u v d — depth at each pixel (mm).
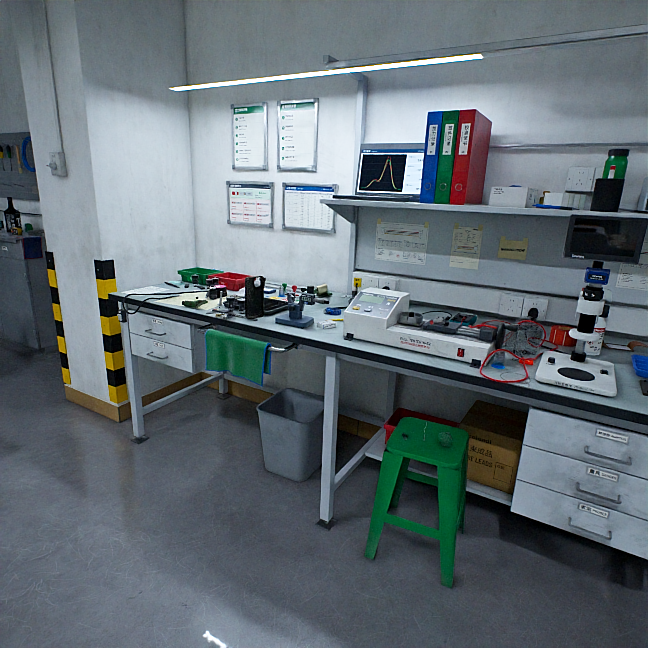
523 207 1511
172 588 1486
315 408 2216
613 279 1671
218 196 2585
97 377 2525
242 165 2437
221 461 2191
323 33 2047
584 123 1633
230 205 2543
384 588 1519
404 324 1549
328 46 2050
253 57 2259
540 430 1273
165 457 2204
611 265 1663
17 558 1579
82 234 2284
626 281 1651
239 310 1823
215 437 2400
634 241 1220
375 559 1639
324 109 2131
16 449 2220
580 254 1292
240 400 2834
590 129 1628
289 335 1601
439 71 1838
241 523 1789
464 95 1812
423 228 1987
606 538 1214
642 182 1587
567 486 1271
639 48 1508
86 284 2369
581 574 1610
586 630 1399
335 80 2070
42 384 2944
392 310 1519
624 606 1488
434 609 1449
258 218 2465
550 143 1700
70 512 1810
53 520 1764
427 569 1604
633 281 1640
